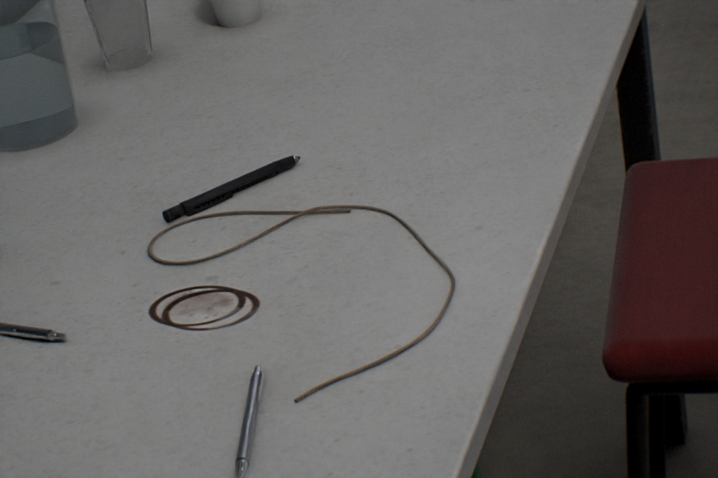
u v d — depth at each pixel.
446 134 1.618
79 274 1.505
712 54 3.550
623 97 2.201
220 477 1.193
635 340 1.778
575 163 1.519
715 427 2.424
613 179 3.144
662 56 3.588
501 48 1.778
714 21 3.700
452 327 1.311
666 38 3.667
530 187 1.491
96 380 1.340
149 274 1.481
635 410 1.815
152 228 1.559
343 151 1.628
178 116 1.779
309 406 1.251
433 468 1.156
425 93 1.712
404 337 1.311
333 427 1.222
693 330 1.773
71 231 1.585
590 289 2.818
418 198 1.512
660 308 1.822
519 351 2.693
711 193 2.023
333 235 1.481
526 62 1.734
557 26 1.802
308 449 1.203
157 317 1.410
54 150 1.761
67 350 1.391
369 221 1.491
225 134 1.715
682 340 1.763
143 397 1.305
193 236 1.529
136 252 1.522
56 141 1.781
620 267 1.918
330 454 1.193
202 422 1.259
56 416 1.304
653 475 2.299
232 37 1.954
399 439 1.193
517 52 1.761
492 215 1.459
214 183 1.619
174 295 1.439
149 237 1.544
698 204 2.005
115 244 1.544
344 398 1.252
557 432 2.484
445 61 1.775
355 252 1.446
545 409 2.541
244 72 1.853
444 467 1.155
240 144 1.687
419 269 1.400
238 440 1.230
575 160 1.523
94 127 1.795
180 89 1.844
